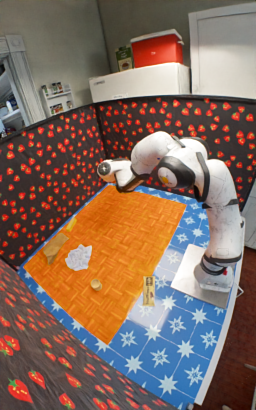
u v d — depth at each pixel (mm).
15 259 920
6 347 180
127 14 1020
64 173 1107
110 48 1372
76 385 208
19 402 98
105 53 1413
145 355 495
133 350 520
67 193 1183
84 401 170
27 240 977
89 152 1253
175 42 756
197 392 342
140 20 1019
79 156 1178
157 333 559
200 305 609
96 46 1281
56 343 364
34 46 837
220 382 649
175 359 458
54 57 1006
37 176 932
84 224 1177
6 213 813
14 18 627
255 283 1126
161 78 830
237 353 760
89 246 997
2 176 743
